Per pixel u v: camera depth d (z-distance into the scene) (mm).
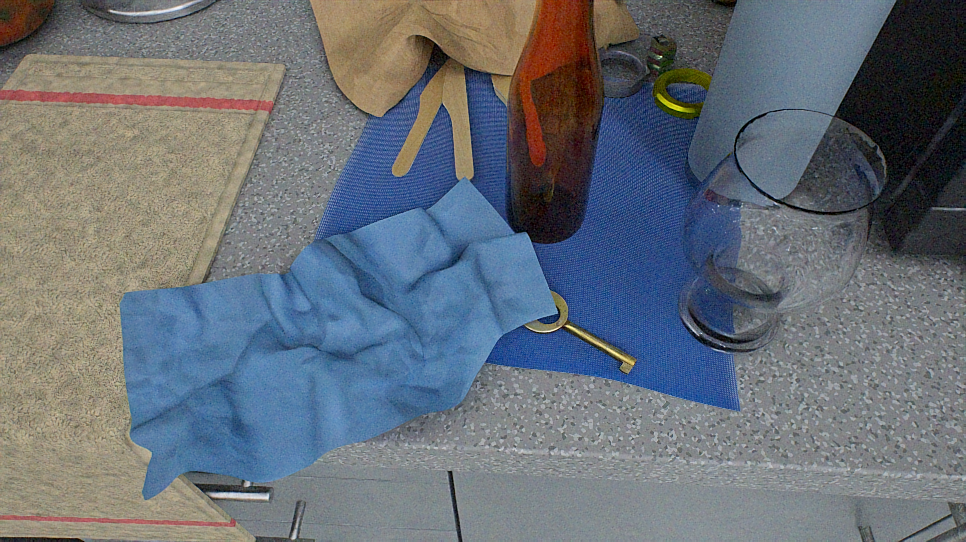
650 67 589
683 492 545
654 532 641
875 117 481
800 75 387
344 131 554
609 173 520
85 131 551
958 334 432
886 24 473
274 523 696
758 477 397
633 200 503
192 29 640
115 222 493
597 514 607
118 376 418
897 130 453
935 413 401
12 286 460
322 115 566
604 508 592
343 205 504
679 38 621
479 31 584
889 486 394
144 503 488
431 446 393
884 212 466
